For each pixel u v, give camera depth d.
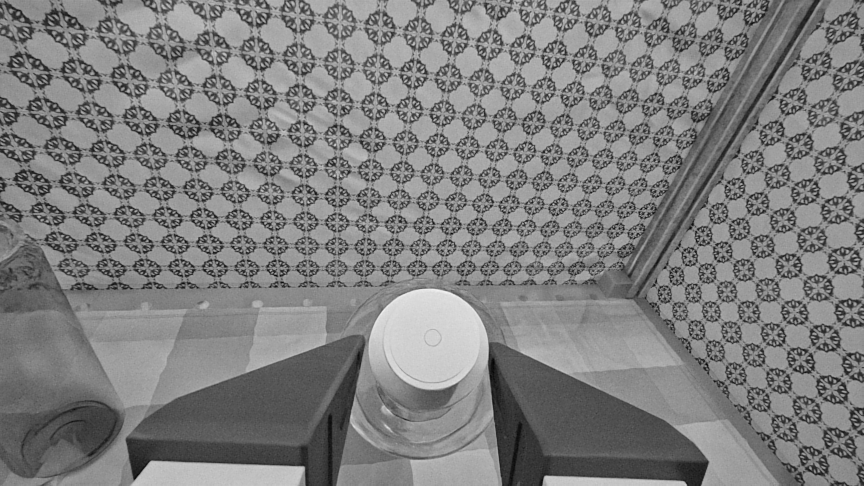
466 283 0.506
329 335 0.409
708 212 0.458
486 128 0.384
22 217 0.349
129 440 0.059
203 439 0.060
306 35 0.309
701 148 0.436
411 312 0.095
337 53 0.320
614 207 0.478
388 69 0.335
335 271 0.453
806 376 0.361
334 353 0.102
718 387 0.444
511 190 0.434
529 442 0.072
